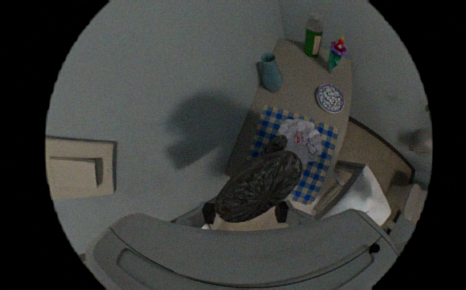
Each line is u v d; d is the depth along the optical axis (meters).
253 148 0.373
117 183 0.094
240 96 0.303
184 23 0.085
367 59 0.207
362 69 0.283
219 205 0.087
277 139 0.148
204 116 0.214
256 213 0.068
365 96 0.424
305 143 0.314
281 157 0.090
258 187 0.071
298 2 0.166
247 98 0.346
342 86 0.266
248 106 0.376
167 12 0.056
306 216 0.076
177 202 0.228
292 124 0.307
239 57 0.221
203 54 0.143
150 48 0.074
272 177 0.073
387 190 0.544
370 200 0.240
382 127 0.492
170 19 0.067
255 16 0.177
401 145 0.360
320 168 0.296
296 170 0.077
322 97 0.283
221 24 0.130
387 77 0.171
